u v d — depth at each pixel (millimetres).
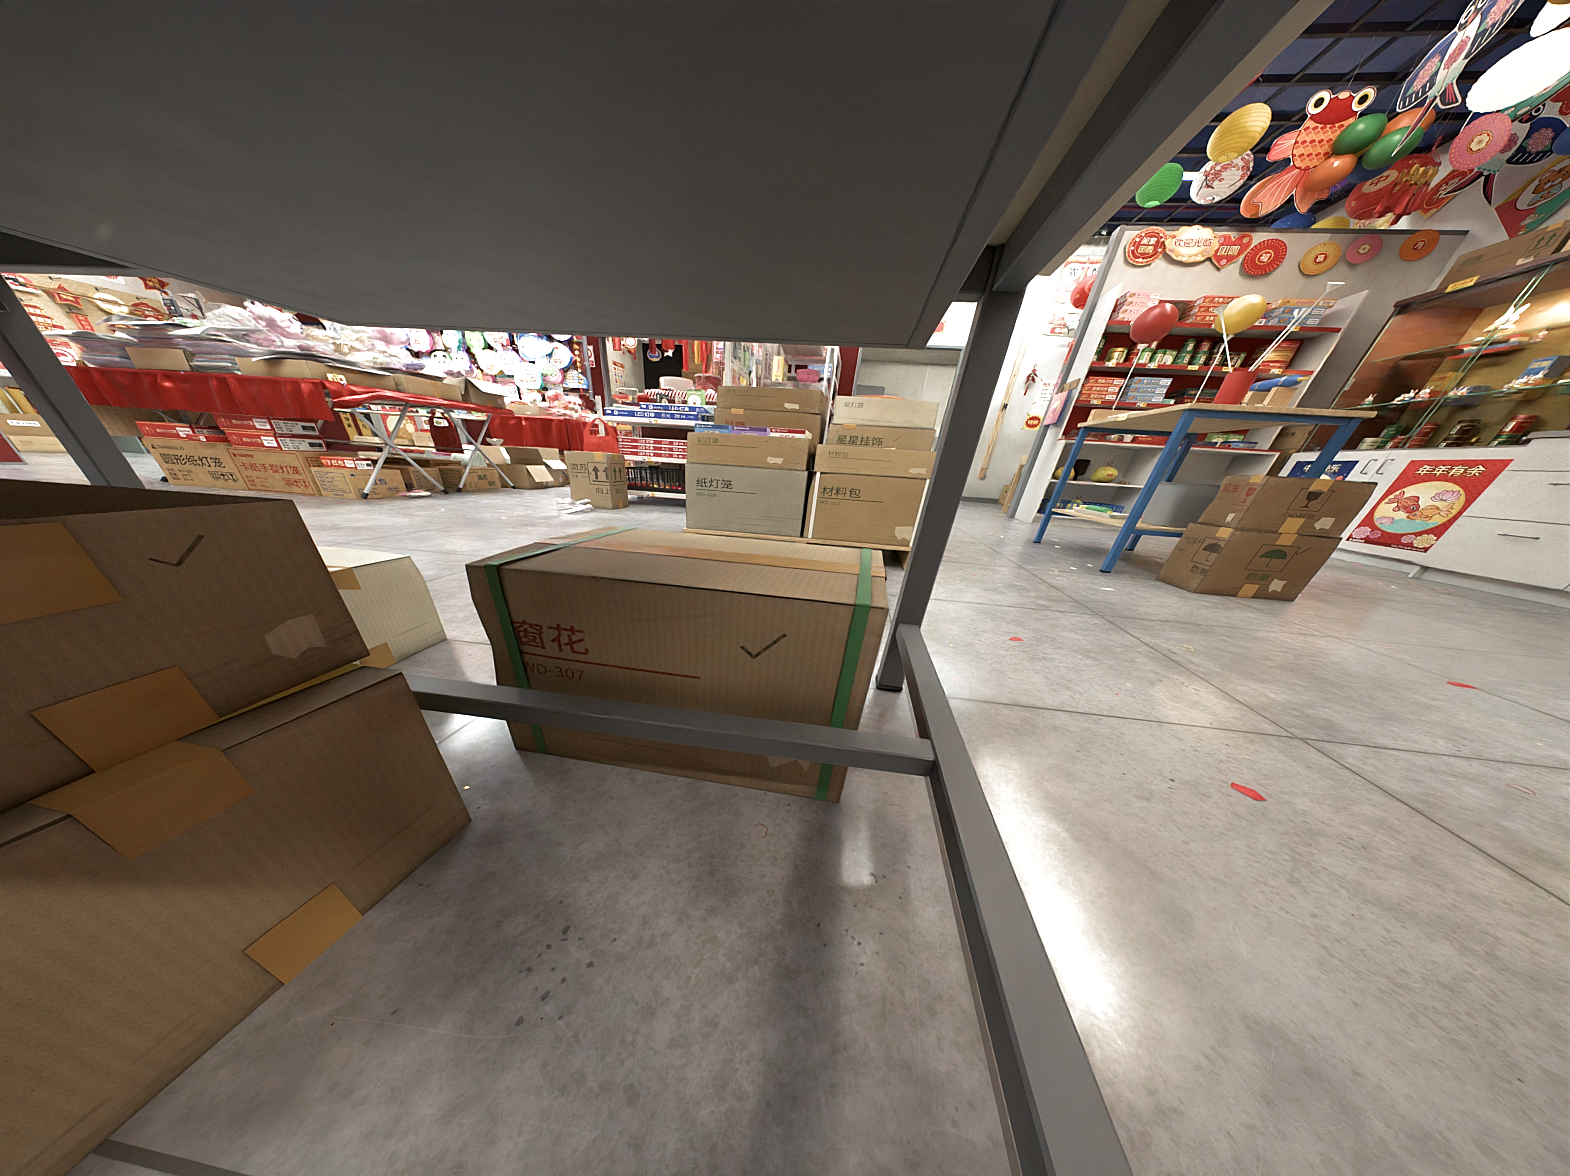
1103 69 239
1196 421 1717
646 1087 254
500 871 376
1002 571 1670
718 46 85
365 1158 223
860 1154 235
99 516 204
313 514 1880
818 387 3833
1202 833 468
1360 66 2330
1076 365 3136
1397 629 1260
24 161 140
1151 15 210
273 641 278
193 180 144
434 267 205
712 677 412
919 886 388
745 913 355
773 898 368
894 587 1347
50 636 195
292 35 89
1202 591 1519
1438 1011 319
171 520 227
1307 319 2714
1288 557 1431
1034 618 1142
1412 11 2518
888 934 346
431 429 3287
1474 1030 309
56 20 89
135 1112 231
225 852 245
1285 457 3075
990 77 87
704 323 264
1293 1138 251
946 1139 242
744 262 178
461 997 289
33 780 195
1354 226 3242
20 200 166
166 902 226
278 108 109
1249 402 1673
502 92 99
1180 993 319
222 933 252
